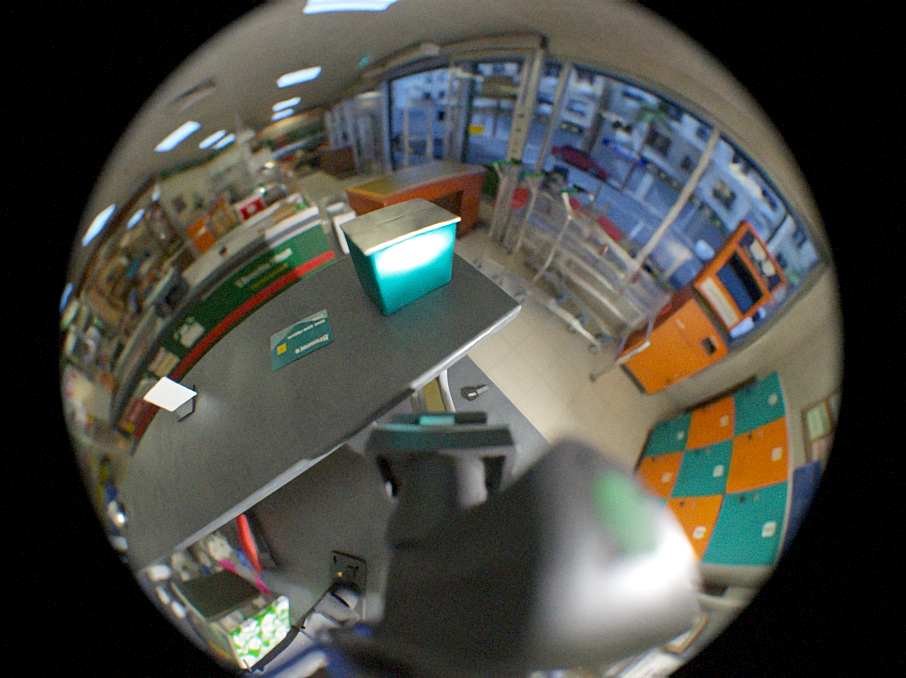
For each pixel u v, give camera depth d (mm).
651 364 1154
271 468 128
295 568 188
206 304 635
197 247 1658
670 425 948
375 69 950
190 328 593
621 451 1122
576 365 1461
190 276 591
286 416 155
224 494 97
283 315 211
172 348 507
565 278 1749
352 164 3281
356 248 155
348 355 193
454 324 220
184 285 496
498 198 1211
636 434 1185
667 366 1029
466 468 108
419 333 212
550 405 1290
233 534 174
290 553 205
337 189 3072
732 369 647
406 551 60
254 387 162
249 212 1245
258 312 211
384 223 162
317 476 308
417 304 230
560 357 1485
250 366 173
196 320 615
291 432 149
